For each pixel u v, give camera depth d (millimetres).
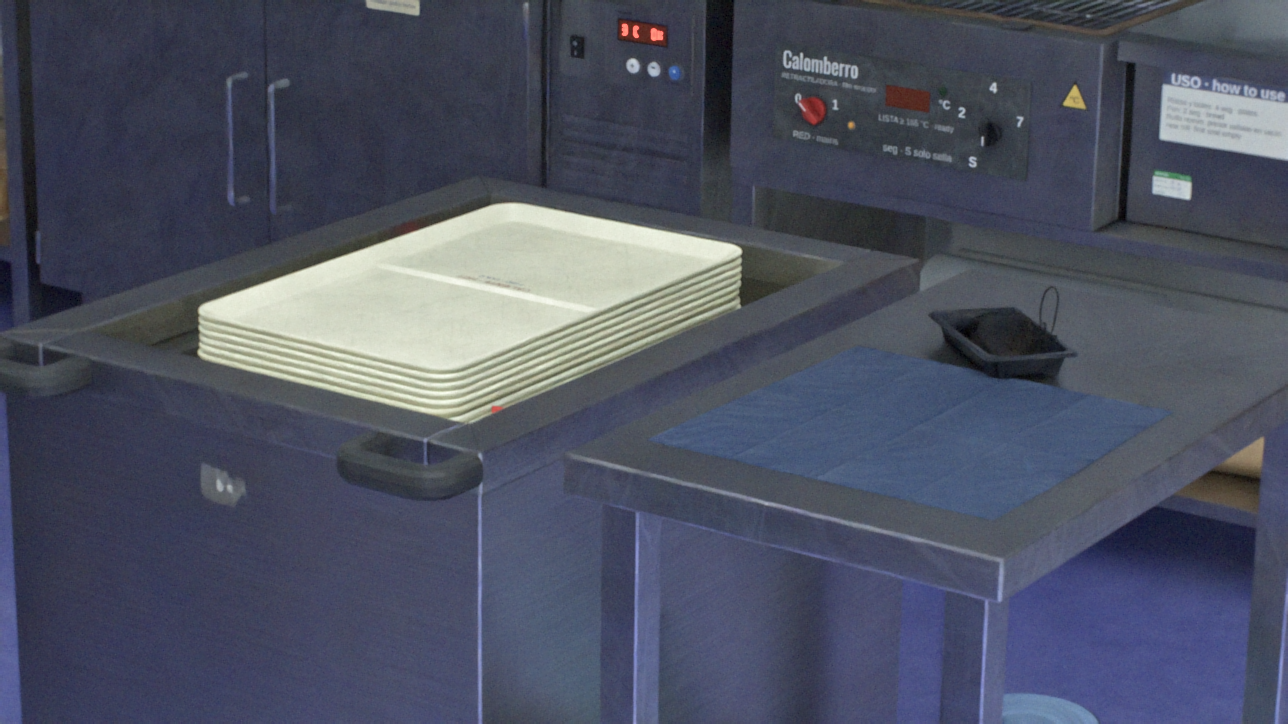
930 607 4941
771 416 2971
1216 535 5256
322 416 2964
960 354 3162
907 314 3288
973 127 4806
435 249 3489
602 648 2931
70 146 5854
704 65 5093
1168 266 5471
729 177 5215
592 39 5195
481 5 5248
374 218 3611
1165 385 3079
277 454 3012
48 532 3216
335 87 5465
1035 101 4740
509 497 2924
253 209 5638
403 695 2996
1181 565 5125
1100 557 5153
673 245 3496
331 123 5489
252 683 3105
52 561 3223
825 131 4955
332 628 3027
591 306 3280
